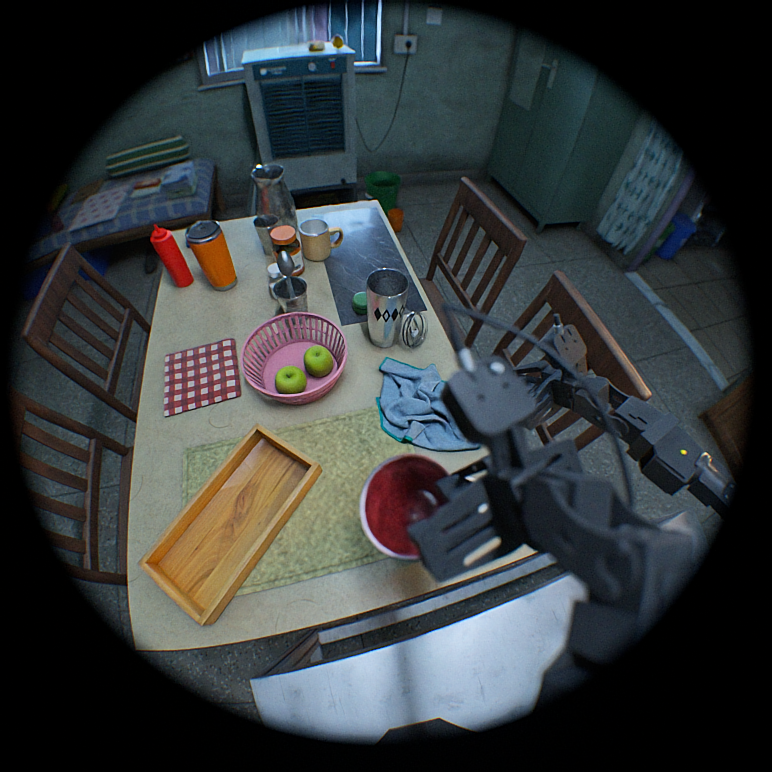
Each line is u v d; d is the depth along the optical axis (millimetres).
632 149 1852
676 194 1665
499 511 223
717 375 1718
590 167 1991
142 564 463
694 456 321
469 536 236
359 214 1120
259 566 520
